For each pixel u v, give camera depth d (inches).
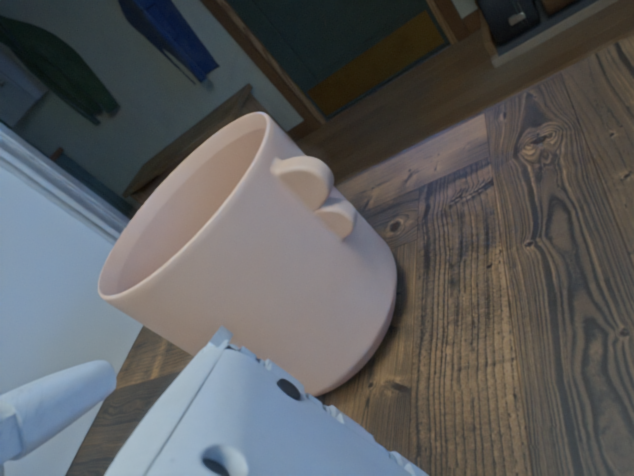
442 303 11.68
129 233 12.89
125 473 2.22
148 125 118.00
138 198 119.52
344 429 3.74
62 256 21.94
